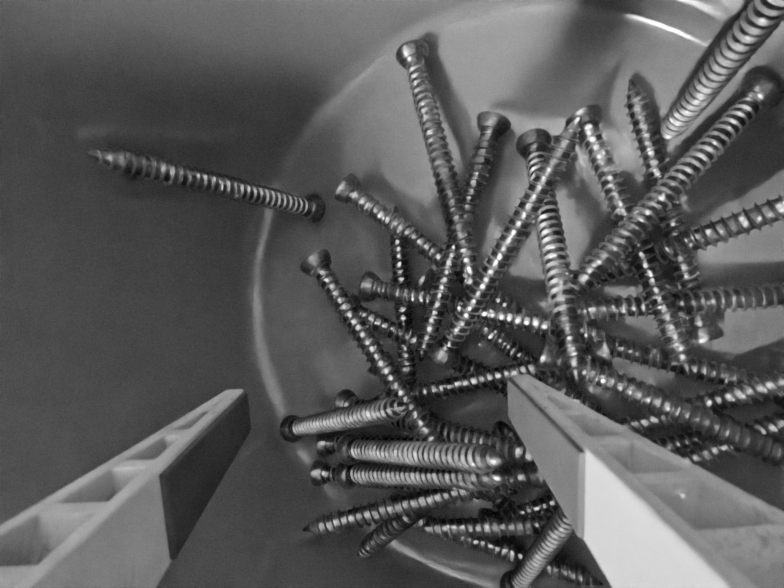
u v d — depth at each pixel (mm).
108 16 106
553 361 142
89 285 139
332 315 195
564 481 77
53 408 131
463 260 144
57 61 105
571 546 175
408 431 163
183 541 74
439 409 185
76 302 136
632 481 60
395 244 172
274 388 209
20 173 113
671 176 131
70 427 135
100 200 134
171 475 72
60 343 133
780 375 133
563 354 117
